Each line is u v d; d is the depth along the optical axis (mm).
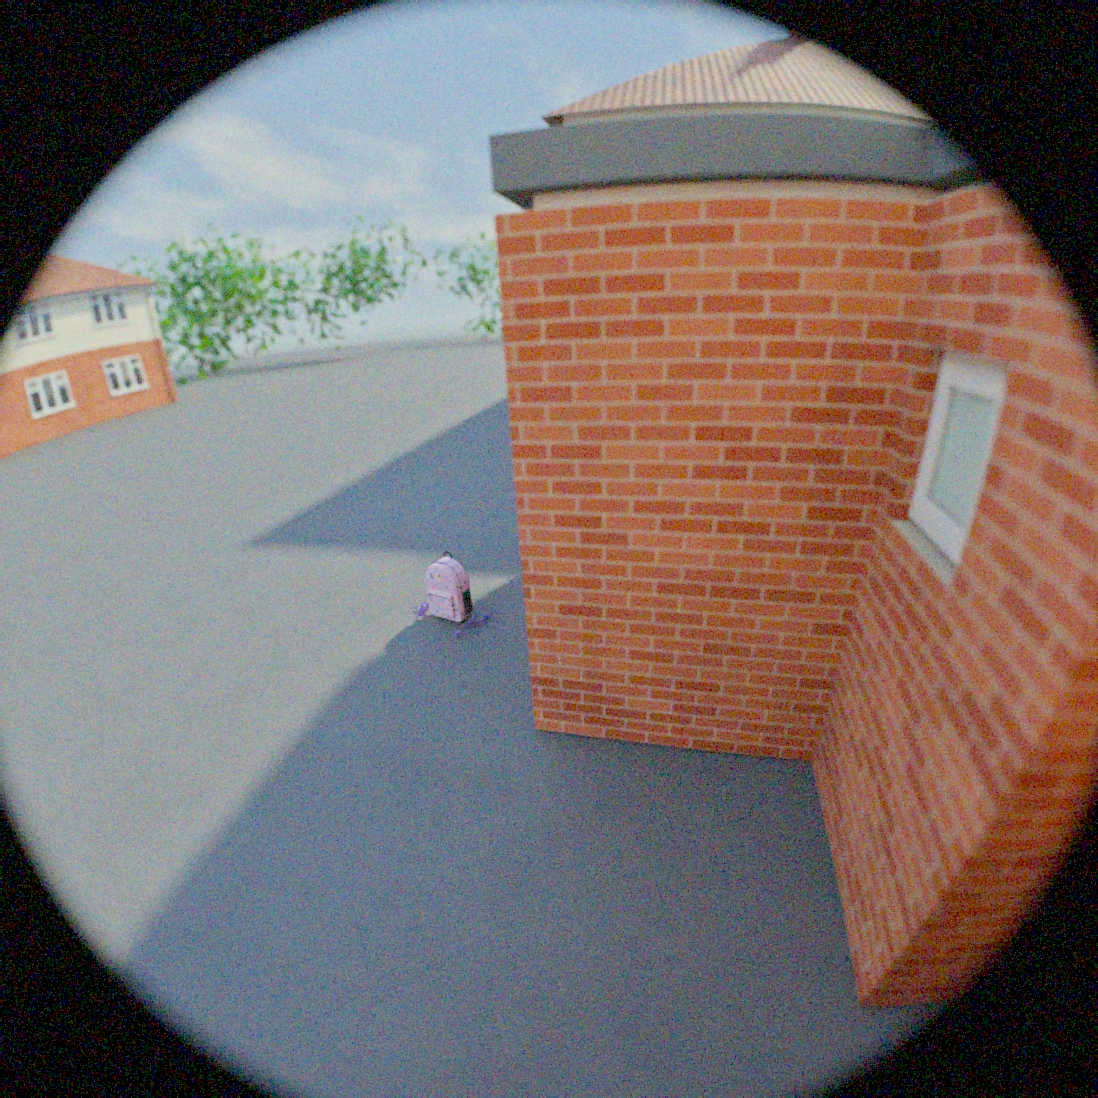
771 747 2518
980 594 1178
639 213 1627
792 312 1659
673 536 2129
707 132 1468
